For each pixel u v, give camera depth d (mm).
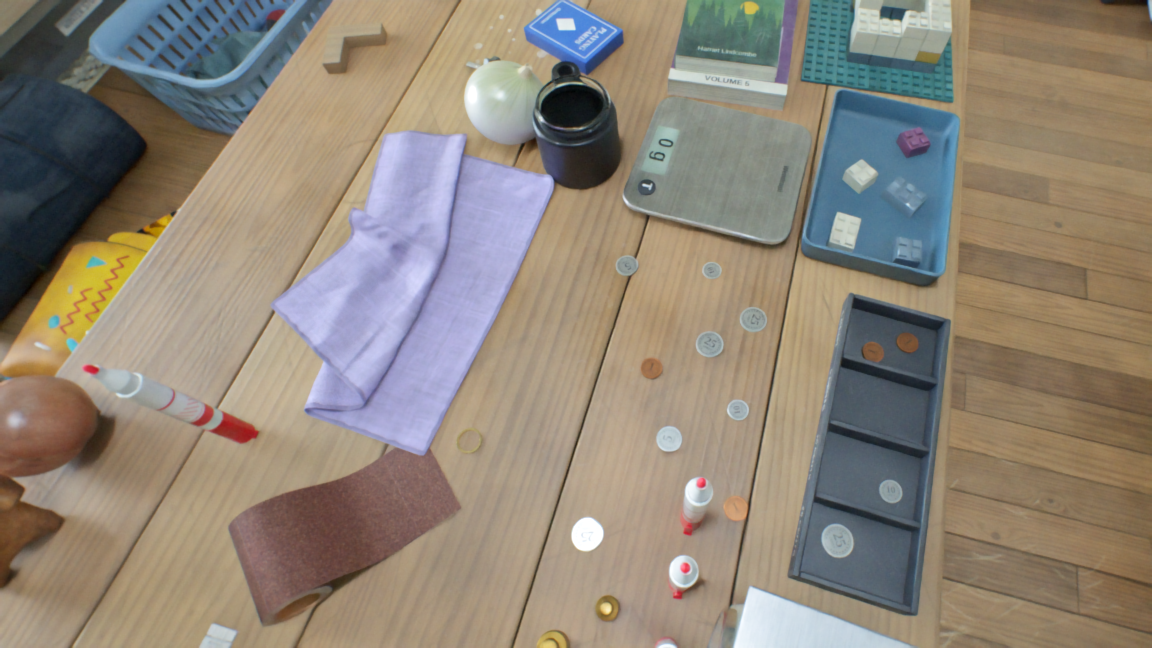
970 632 1115
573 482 501
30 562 468
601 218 614
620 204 622
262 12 1751
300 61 703
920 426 522
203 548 473
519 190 626
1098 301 1420
